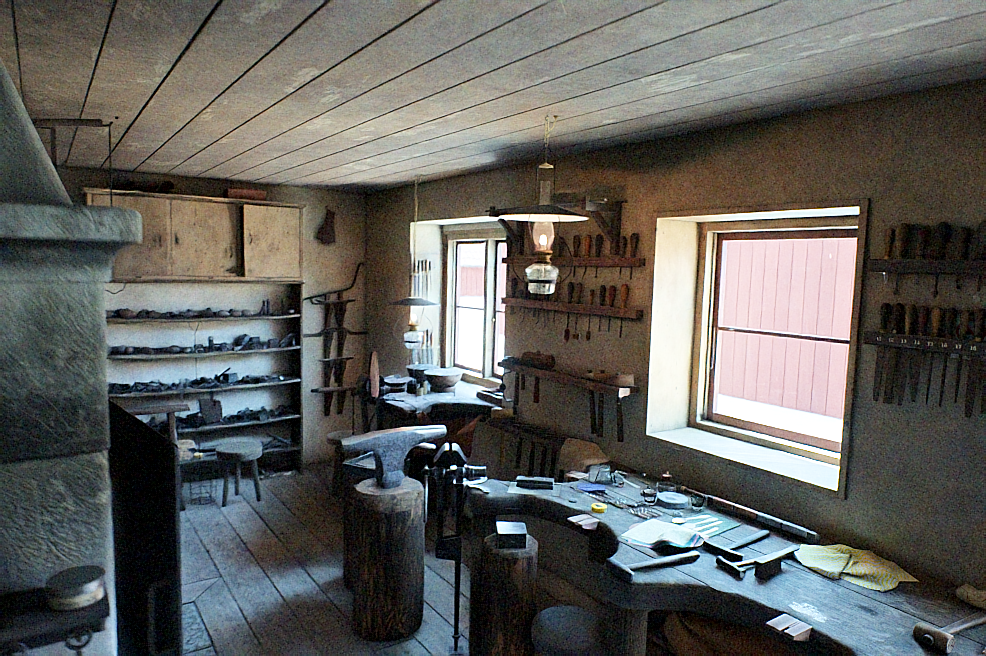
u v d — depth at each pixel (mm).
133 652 1575
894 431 2332
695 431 3358
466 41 1863
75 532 1145
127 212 1102
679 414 3406
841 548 2401
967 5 1528
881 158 2338
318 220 5758
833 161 2479
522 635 2630
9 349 1068
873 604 2042
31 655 1124
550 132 3091
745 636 2096
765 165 2710
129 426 1509
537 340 3993
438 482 3003
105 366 1153
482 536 2994
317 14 1691
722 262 3341
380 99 2550
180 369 5244
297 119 2949
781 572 2245
